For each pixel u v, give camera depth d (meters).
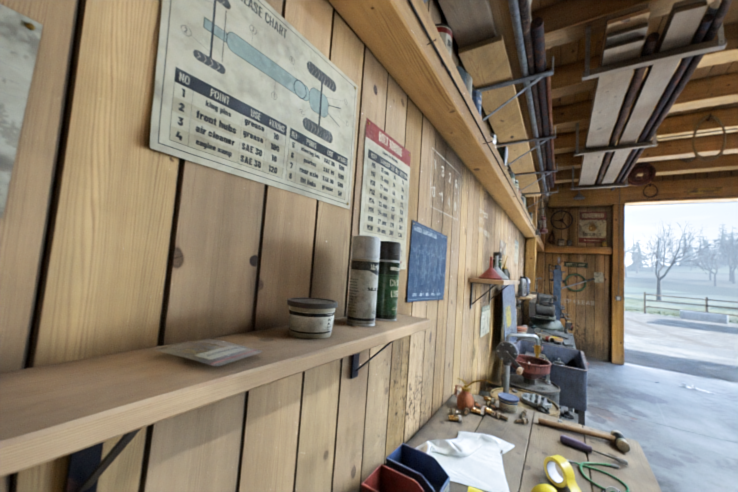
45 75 0.337
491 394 1.831
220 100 0.499
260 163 0.569
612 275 6.053
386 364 1.002
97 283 0.376
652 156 4.738
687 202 5.672
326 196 0.729
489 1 1.287
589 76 2.392
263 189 0.579
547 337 3.063
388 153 0.976
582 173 4.665
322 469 0.740
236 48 0.521
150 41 0.419
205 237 0.487
